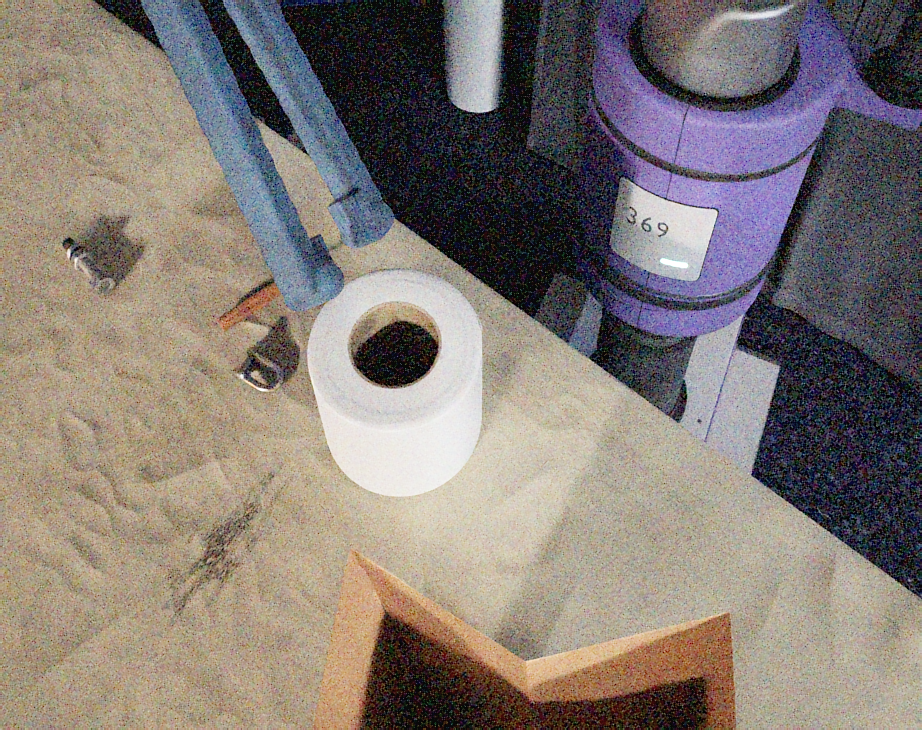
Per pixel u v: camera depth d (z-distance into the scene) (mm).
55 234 929
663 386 1369
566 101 1992
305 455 780
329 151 723
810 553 725
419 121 2259
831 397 1789
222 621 698
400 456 700
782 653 680
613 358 1357
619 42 954
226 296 880
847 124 1551
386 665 435
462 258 2002
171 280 892
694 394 1509
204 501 756
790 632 689
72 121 1027
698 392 1511
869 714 655
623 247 1072
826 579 713
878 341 1776
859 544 1613
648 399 1391
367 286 746
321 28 2477
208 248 915
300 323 861
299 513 749
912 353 1729
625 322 1168
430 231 2048
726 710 344
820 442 1731
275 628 695
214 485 764
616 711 421
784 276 1832
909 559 1596
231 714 659
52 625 697
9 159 992
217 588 713
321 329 722
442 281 750
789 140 913
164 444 787
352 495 758
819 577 714
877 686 666
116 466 775
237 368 810
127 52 1097
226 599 708
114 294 883
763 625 692
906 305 1684
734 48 850
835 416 1764
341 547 732
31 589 713
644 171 971
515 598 706
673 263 1045
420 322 745
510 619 697
